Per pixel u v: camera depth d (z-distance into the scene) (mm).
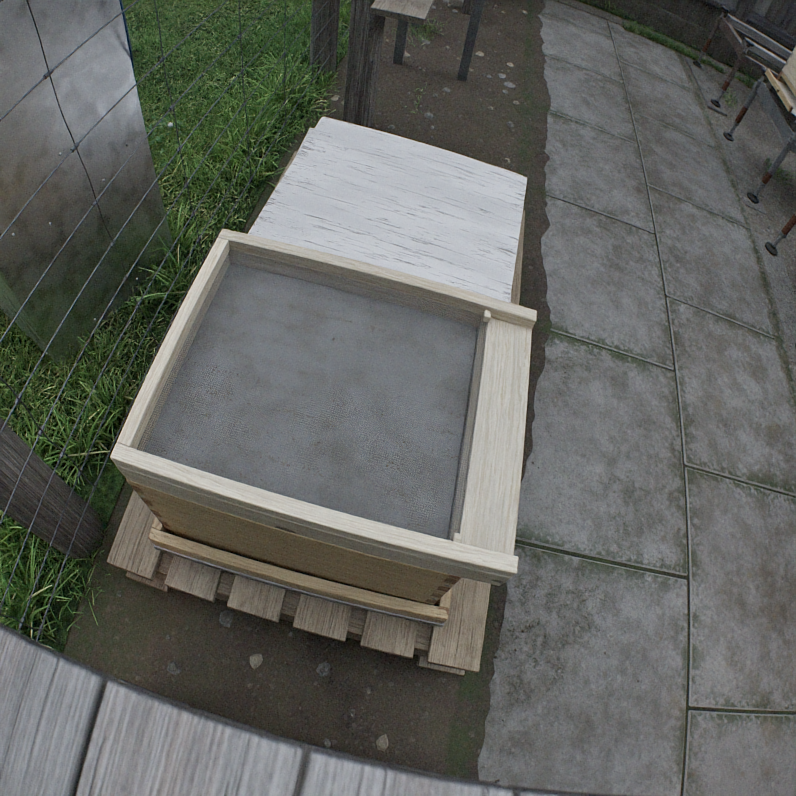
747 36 2511
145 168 1125
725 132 2352
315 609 905
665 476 1295
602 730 975
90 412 1070
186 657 936
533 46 2421
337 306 855
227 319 813
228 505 656
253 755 237
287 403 727
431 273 1144
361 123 1755
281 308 837
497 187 1333
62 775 211
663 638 1087
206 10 2169
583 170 1900
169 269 1323
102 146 974
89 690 236
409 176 1300
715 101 2500
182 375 722
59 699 229
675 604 1130
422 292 842
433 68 2119
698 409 1421
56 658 240
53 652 249
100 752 222
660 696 1021
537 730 964
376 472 728
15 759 208
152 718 236
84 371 1172
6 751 208
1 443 645
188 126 1661
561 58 2409
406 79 2035
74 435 1097
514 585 1108
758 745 975
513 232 1254
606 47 2624
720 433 1392
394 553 662
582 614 1095
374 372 805
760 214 2038
